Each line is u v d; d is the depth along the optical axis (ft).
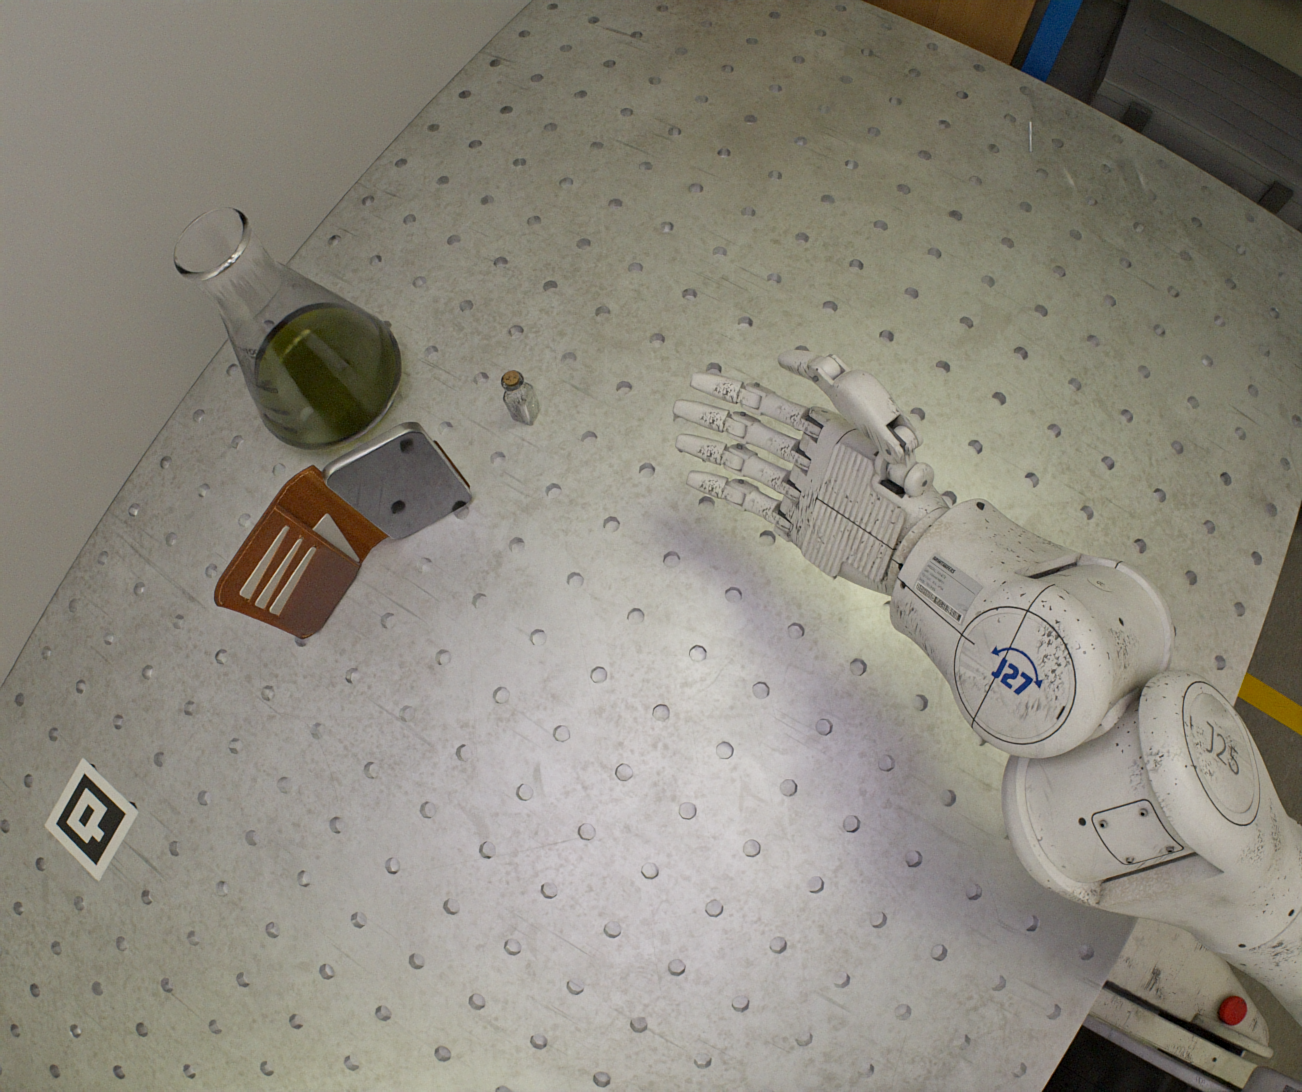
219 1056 1.777
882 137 2.386
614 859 1.892
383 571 2.088
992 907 1.825
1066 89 3.498
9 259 1.478
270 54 1.815
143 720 2.007
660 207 2.336
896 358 2.188
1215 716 1.019
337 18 1.930
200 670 2.038
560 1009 1.804
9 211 1.415
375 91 2.239
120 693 2.028
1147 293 2.225
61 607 2.096
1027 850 1.113
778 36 2.513
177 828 1.932
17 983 1.820
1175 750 0.943
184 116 1.700
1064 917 1.807
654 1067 1.761
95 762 1.981
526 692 1.999
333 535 1.886
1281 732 4.313
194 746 1.987
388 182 2.406
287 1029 1.797
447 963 1.838
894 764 1.927
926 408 2.149
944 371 2.217
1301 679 4.387
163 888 1.892
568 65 2.504
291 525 1.697
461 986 1.823
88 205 1.599
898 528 1.346
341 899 1.882
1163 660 1.155
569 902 1.869
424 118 2.470
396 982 1.827
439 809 1.933
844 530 1.444
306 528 1.753
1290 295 2.218
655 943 1.839
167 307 2.002
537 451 2.154
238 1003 1.814
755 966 1.816
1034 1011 1.752
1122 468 2.089
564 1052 1.776
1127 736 1.029
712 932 1.841
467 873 1.893
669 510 2.101
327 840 1.920
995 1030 1.746
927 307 2.226
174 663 2.044
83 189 1.562
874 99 2.429
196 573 2.106
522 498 2.123
